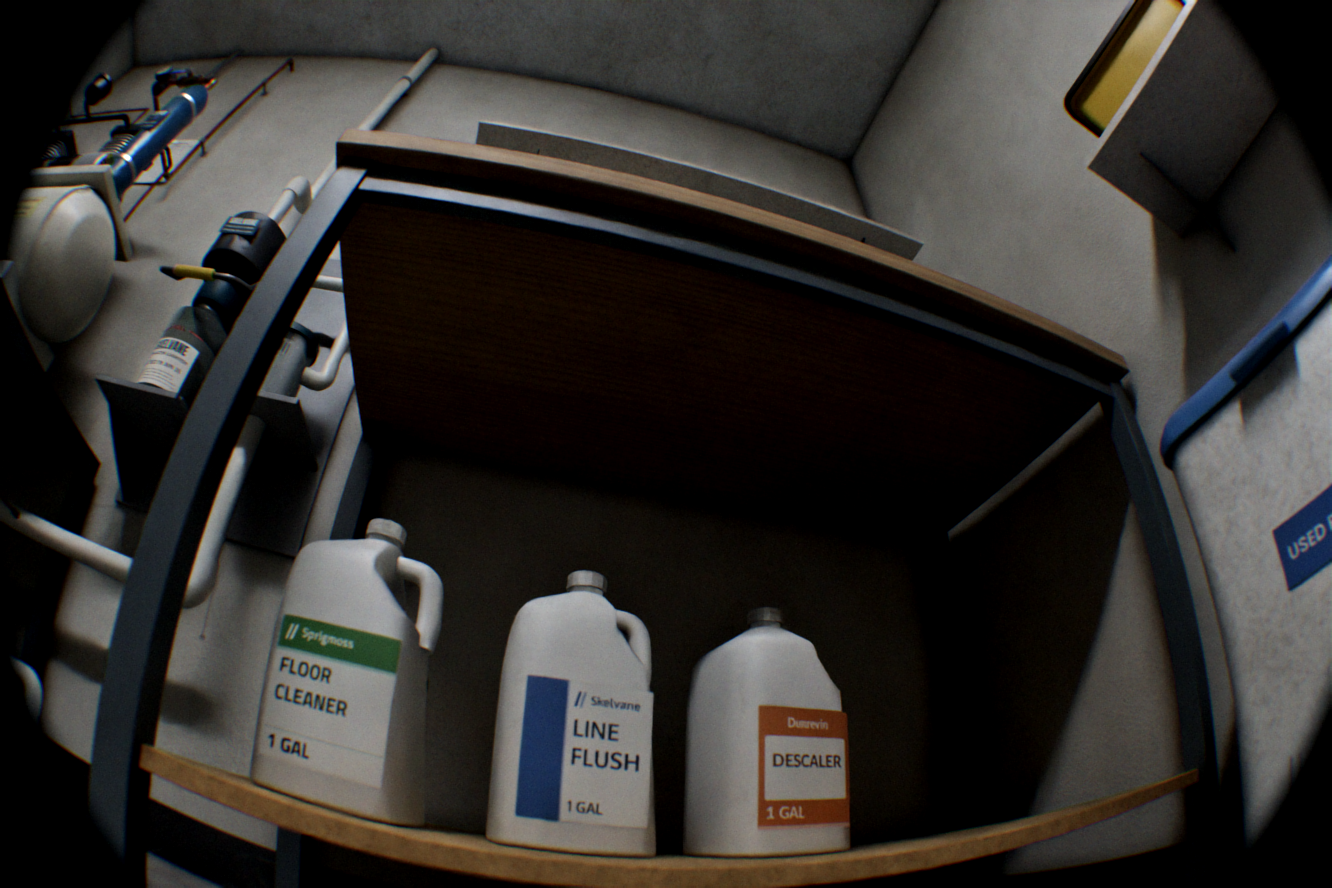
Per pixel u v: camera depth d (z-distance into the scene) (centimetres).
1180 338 79.2
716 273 78.9
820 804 58.0
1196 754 53.4
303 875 63.5
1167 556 69.4
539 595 104.9
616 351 91.1
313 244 54.5
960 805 96.7
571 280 80.4
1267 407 35.9
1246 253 64.0
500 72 197.6
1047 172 116.1
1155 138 65.3
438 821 79.1
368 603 50.4
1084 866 69.9
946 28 160.3
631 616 68.1
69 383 89.8
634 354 91.5
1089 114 74.9
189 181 130.3
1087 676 86.9
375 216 70.8
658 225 70.8
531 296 82.6
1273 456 34.8
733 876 37.2
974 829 72.4
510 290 81.7
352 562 52.3
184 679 74.8
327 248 57.8
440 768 84.0
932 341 86.5
